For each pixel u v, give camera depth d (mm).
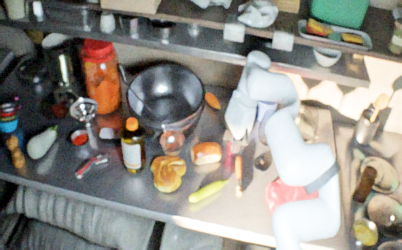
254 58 1044
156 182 1349
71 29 1334
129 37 1306
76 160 1433
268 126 897
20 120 1567
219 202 1336
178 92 1653
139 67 1837
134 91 1565
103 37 1327
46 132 1447
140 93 1603
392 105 1656
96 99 1565
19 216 2224
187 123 1423
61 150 1463
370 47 1158
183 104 1626
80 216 1680
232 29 1223
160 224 2072
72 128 1552
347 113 1737
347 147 1647
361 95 1664
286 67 1245
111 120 1598
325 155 811
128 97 1477
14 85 1729
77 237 1836
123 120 1602
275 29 1221
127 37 1307
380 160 1591
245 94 1094
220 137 1563
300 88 1715
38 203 1700
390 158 1611
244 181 1408
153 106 1619
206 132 1579
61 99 1656
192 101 1609
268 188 1366
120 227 1647
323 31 1188
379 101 1507
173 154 1312
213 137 1561
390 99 1641
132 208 1308
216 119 1638
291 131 850
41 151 1391
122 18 1280
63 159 1432
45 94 1695
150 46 1309
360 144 1645
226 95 1757
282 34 1202
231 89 1801
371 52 1169
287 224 782
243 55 1262
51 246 1824
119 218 1660
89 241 1831
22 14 1374
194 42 1302
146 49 1767
